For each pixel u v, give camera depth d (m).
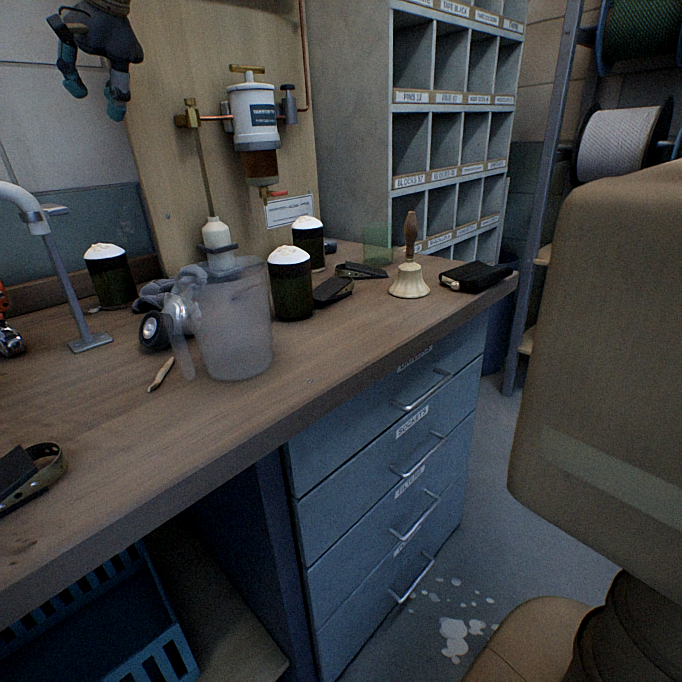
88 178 0.836
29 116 0.742
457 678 0.928
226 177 0.906
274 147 0.830
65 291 0.606
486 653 0.758
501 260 2.019
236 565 0.839
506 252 1.982
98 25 0.553
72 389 0.534
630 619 0.462
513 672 0.727
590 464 0.286
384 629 1.029
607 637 0.493
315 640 0.769
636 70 1.432
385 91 0.982
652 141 1.245
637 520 0.274
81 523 0.339
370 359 0.558
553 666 0.731
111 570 0.929
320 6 1.028
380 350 0.580
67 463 0.394
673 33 1.145
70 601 0.930
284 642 0.775
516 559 1.174
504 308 1.905
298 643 0.745
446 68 1.209
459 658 0.963
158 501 0.369
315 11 1.044
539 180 1.453
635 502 0.270
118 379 0.550
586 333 0.258
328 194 1.254
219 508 0.763
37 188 0.781
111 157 0.854
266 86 0.780
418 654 0.975
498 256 1.875
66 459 0.395
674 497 0.249
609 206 0.226
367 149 1.083
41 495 0.369
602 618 0.518
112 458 0.408
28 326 0.743
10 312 0.784
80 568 0.333
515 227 1.941
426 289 0.766
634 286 0.229
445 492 1.029
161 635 0.678
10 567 0.306
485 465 1.509
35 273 0.819
